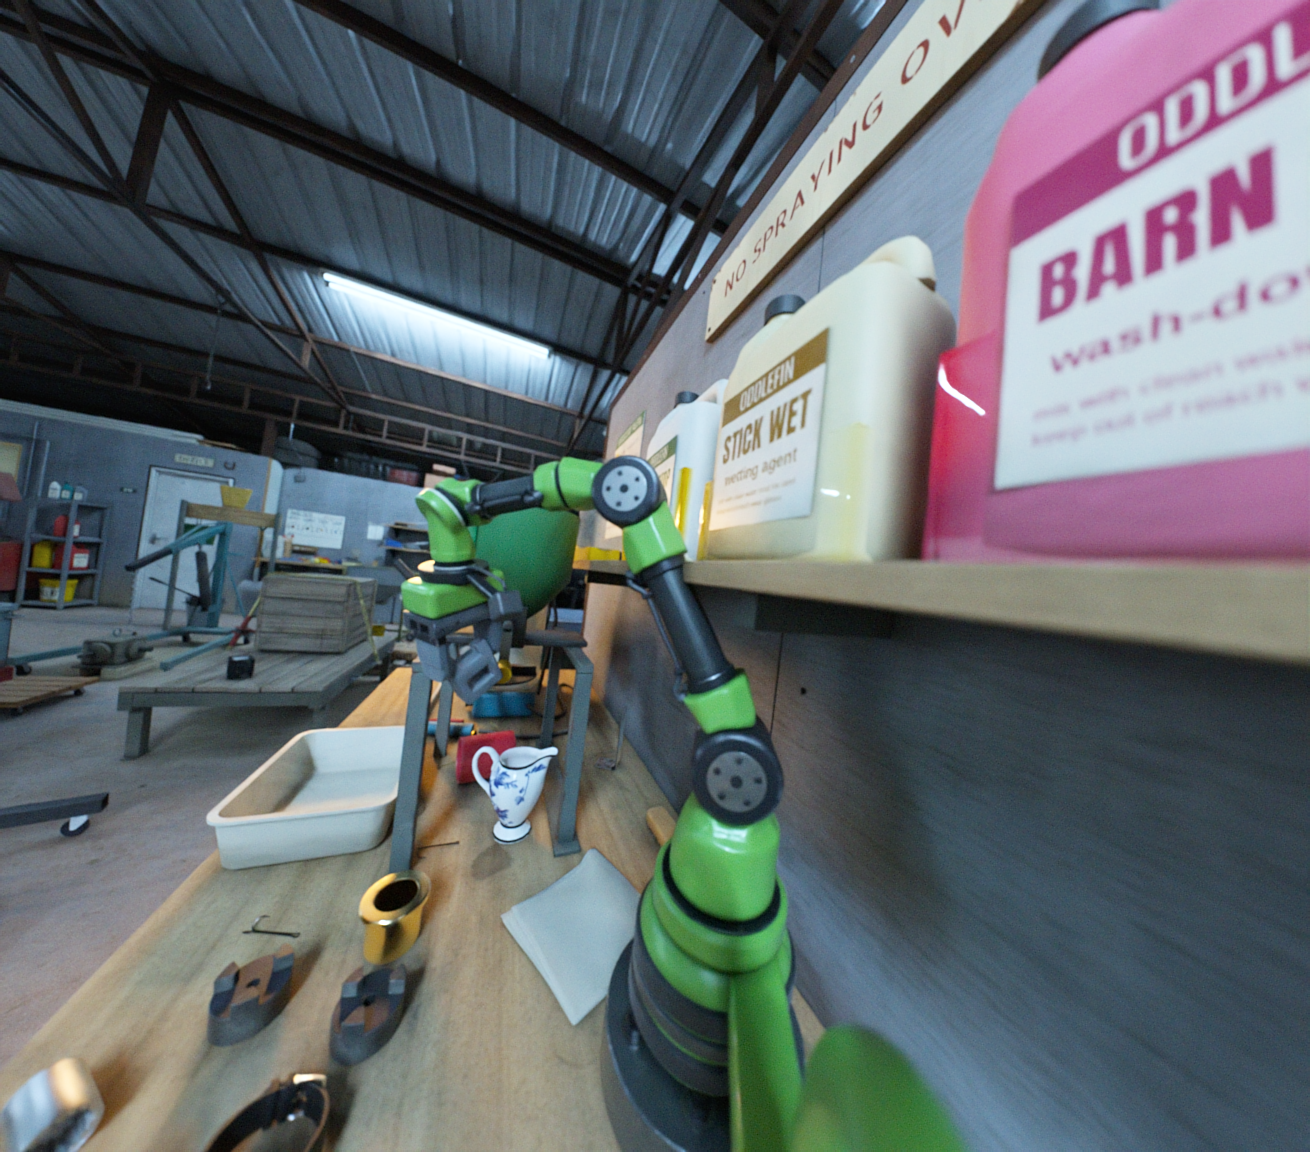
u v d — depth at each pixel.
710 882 0.263
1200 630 0.075
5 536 3.871
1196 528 0.098
